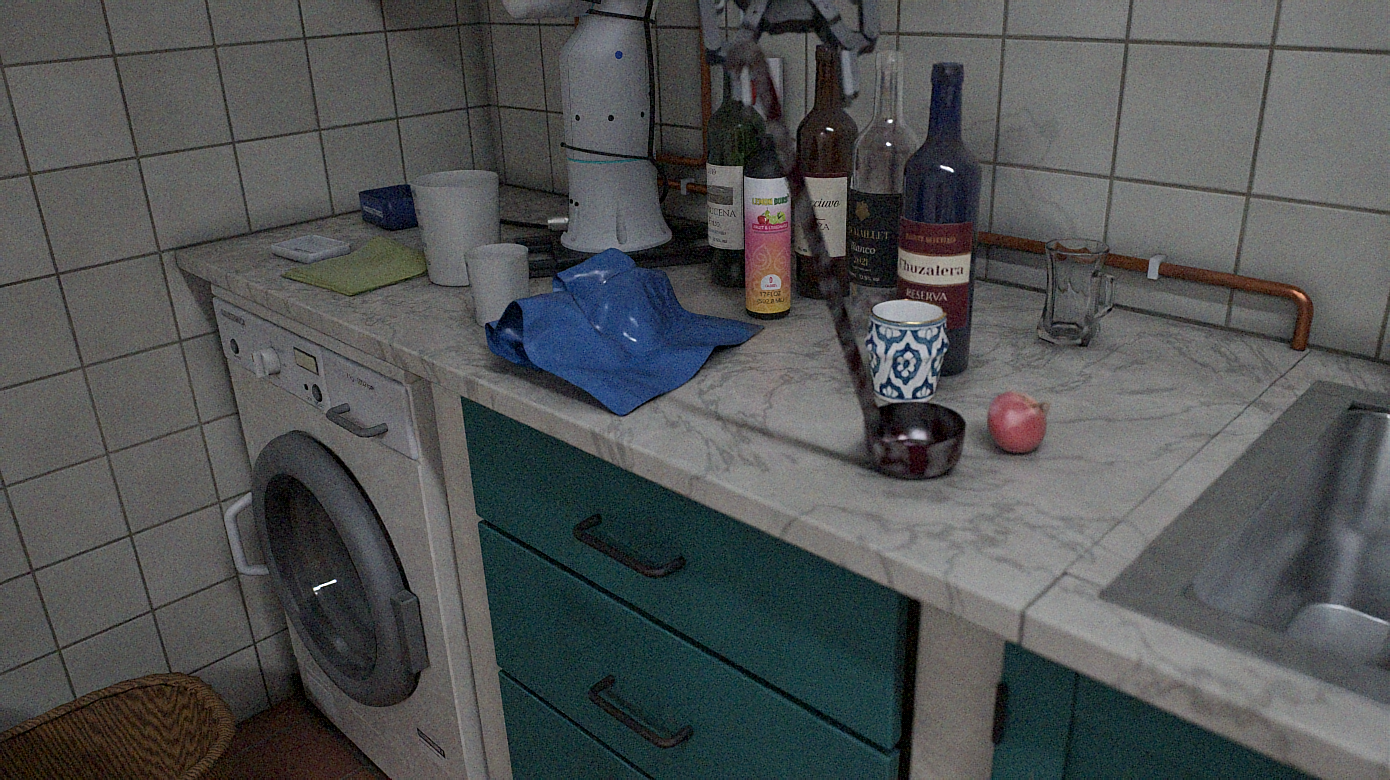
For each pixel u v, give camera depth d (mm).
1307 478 879
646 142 1395
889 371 957
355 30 1748
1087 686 681
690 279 1372
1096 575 696
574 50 1338
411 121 1866
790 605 870
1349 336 1045
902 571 727
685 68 1586
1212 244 1115
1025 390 992
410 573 1413
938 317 975
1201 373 1017
